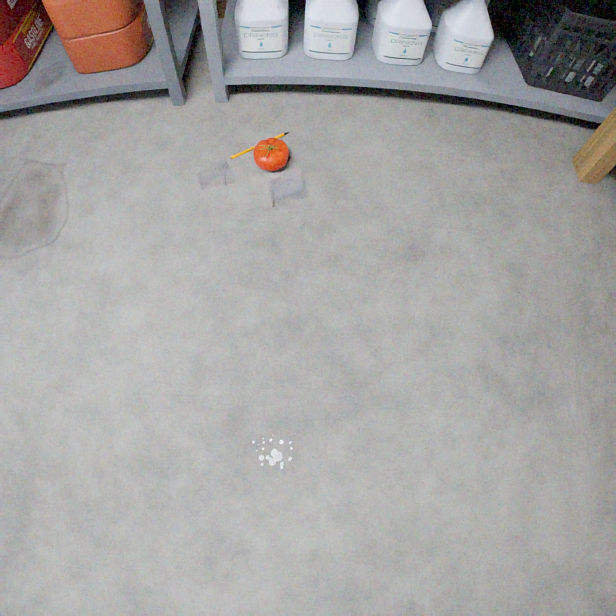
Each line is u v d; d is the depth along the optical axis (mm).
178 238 970
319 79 1038
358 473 812
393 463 820
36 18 1015
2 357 858
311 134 1083
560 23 845
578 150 1124
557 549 752
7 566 701
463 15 906
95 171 1032
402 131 1099
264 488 797
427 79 1045
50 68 1048
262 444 826
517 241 999
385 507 790
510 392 872
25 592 686
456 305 936
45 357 865
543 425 848
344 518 781
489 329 919
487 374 885
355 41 1089
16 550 715
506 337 914
